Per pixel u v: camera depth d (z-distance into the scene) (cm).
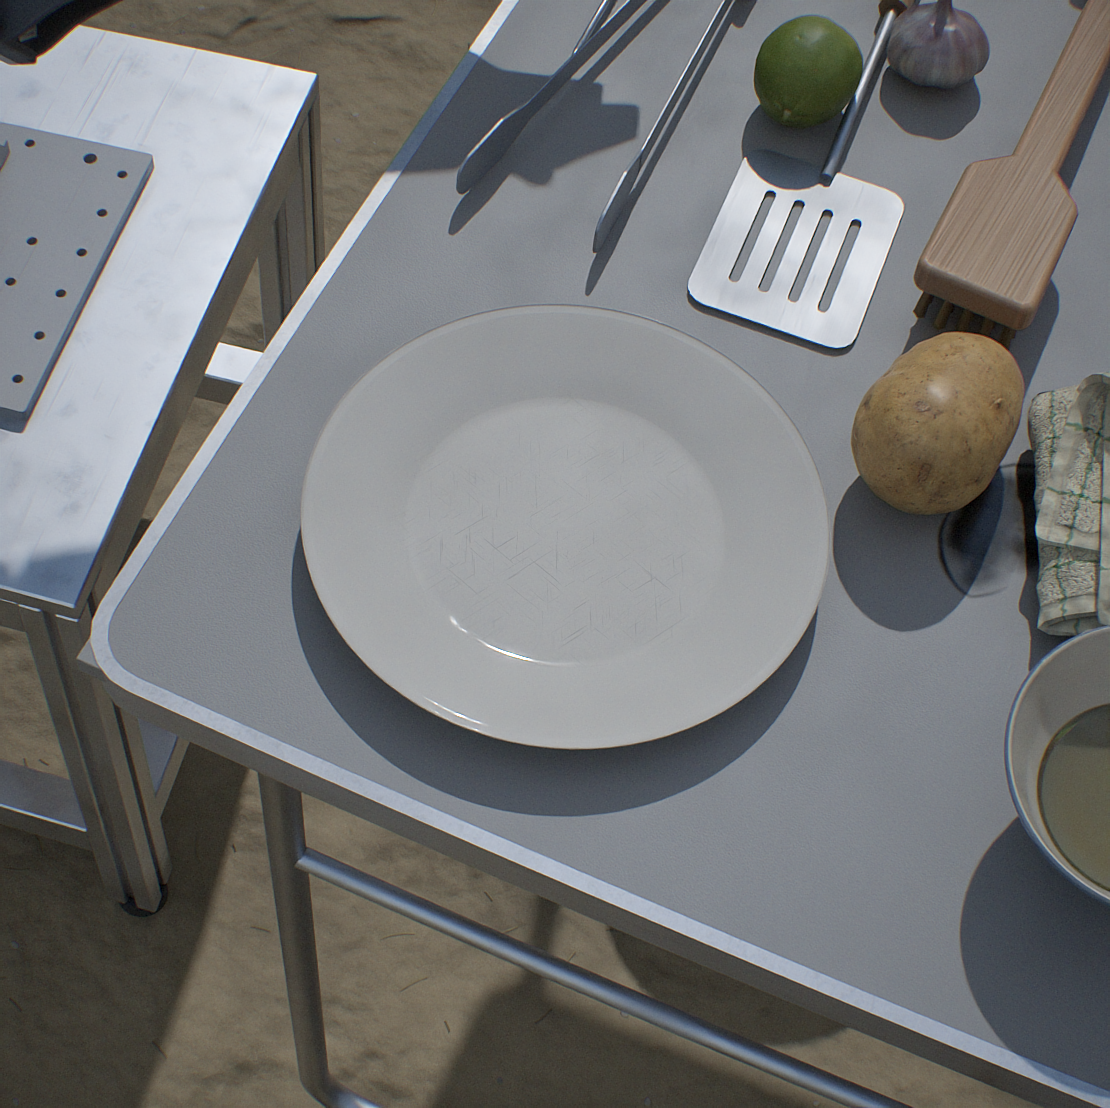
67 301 130.6
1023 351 107.8
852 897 91.5
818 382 105.8
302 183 147.6
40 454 125.7
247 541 98.9
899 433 96.7
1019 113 116.8
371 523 98.0
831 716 96.1
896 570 100.4
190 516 99.4
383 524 98.2
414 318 106.3
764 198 112.0
